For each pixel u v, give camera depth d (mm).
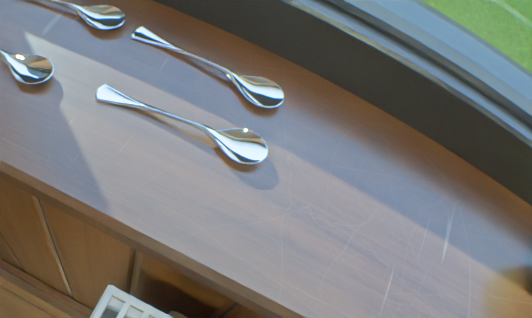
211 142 318
